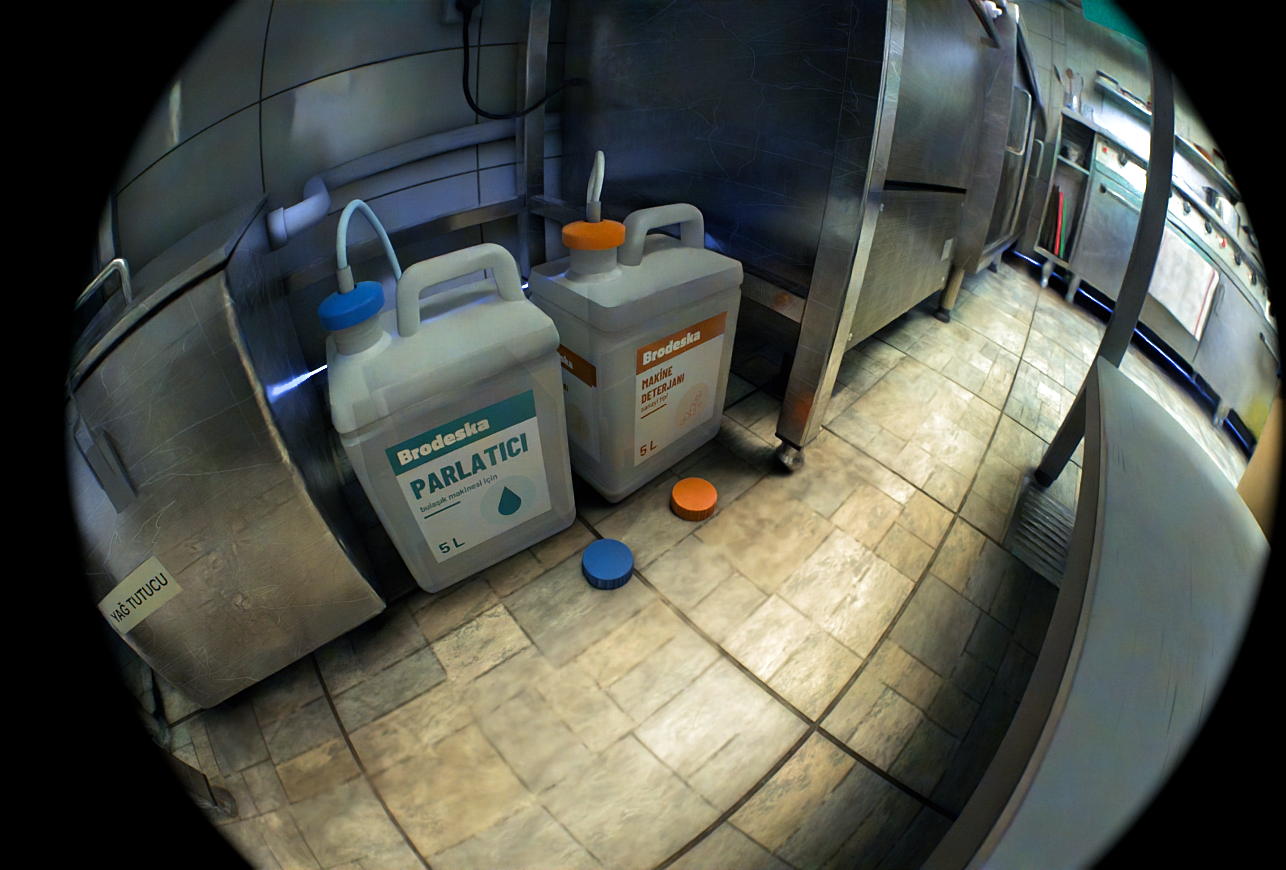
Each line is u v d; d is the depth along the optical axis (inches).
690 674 13.92
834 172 13.50
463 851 7.83
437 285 30.14
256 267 8.99
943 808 9.13
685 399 18.95
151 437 4.59
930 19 12.45
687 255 17.35
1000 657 13.66
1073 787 3.00
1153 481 8.79
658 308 33.70
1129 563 6.47
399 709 11.27
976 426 25.67
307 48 12.37
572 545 17.67
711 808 10.20
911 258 24.19
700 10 16.14
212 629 6.97
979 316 41.02
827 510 19.90
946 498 20.71
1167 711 2.99
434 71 20.31
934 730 11.72
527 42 20.96
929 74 14.86
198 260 4.46
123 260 3.01
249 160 14.14
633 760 11.40
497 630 14.44
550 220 34.22
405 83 19.46
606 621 15.27
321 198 14.20
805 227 18.97
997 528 19.13
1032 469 22.75
